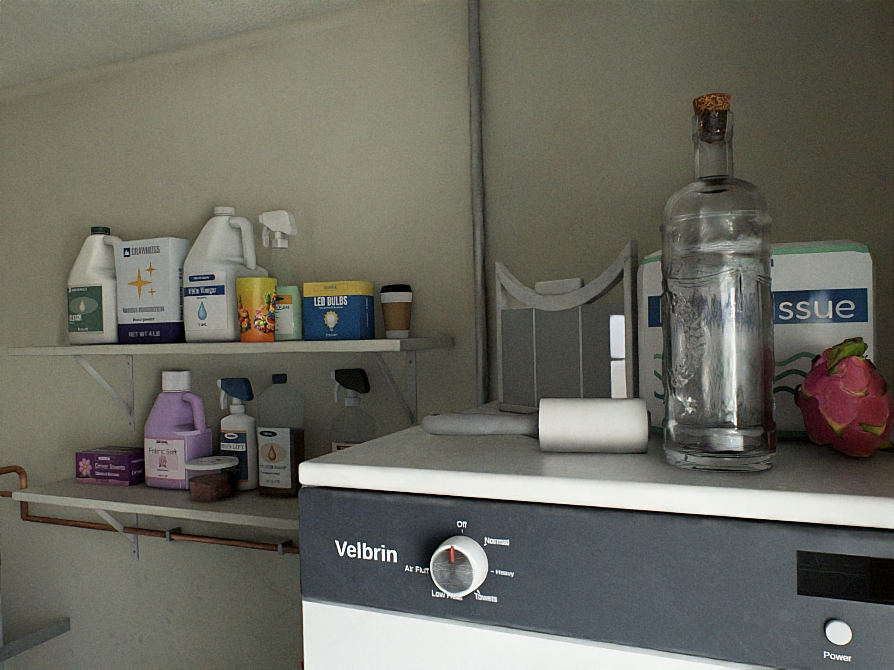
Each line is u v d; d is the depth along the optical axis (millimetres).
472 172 1354
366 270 1483
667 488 518
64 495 1510
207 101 1638
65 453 1848
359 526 618
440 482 588
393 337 1377
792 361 673
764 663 493
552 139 1321
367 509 614
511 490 564
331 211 1513
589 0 1288
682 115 1230
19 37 1569
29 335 1892
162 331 1515
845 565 471
